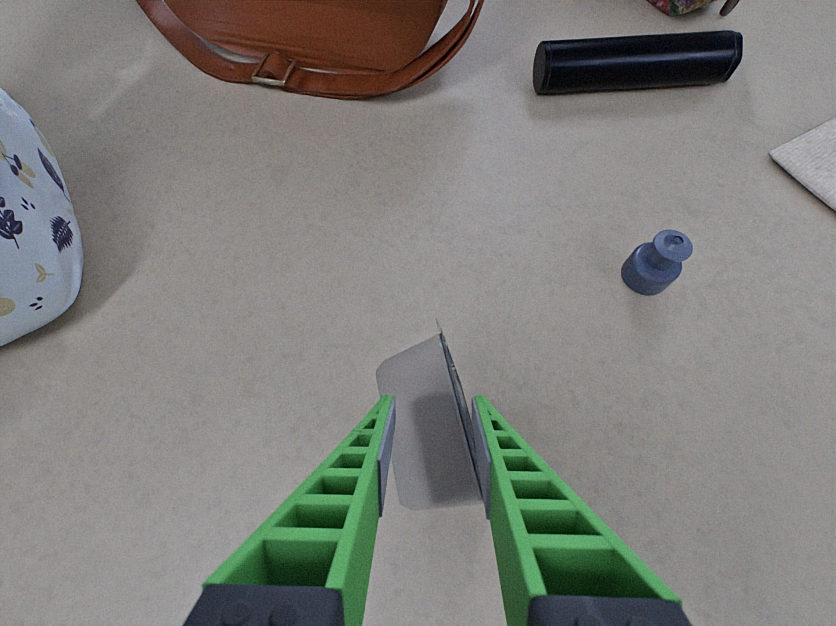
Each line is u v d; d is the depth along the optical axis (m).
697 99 0.363
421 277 0.300
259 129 0.365
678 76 0.348
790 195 0.319
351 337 0.283
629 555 0.083
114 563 0.233
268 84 0.388
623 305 0.286
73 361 0.282
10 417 0.268
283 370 0.275
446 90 0.377
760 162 0.333
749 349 0.271
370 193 0.332
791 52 0.383
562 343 0.277
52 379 0.278
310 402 0.266
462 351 0.277
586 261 0.301
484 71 0.386
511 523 0.092
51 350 0.286
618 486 0.241
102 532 0.239
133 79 0.396
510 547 0.091
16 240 0.242
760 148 0.339
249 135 0.362
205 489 0.247
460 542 0.232
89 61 0.409
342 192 0.334
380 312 0.290
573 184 0.330
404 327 0.285
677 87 0.370
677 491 0.239
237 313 0.293
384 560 0.229
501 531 0.103
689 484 0.240
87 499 0.247
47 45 0.421
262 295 0.298
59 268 0.269
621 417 0.256
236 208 0.331
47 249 0.262
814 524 0.230
